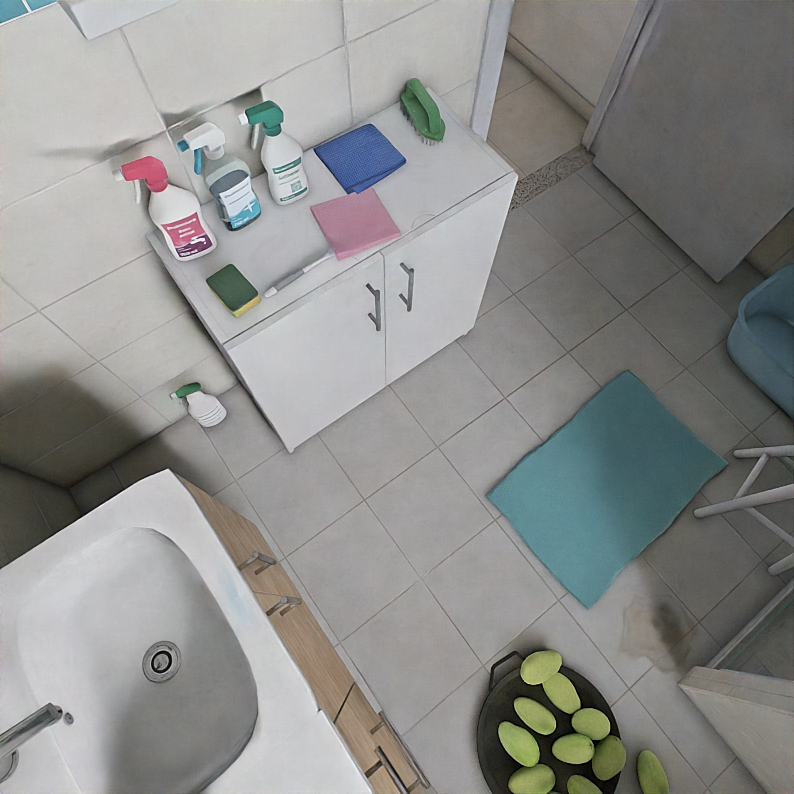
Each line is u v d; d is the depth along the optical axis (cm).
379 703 155.2
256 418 185.6
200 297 110.7
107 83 88.1
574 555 170.6
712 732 154.5
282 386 133.8
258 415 186.0
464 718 154.3
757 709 125.3
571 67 231.5
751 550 173.2
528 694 156.7
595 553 170.8
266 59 101.9
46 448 152.0
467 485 178.8
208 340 159.6
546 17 227.8
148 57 88.8
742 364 192.7
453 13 121.1
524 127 237.2
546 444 183.2
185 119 101.2
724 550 173.0
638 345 199.3
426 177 123.5
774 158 166.5
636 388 191.5
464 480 179.4
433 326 166.0
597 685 158.1
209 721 90.0
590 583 167.1
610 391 190.8
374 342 147.7
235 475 178.3
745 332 178.3
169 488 91.4
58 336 123.0
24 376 126.1
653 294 207.4
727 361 197.7
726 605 167.0
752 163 172.9
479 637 162.1
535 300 205.3
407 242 117.1
